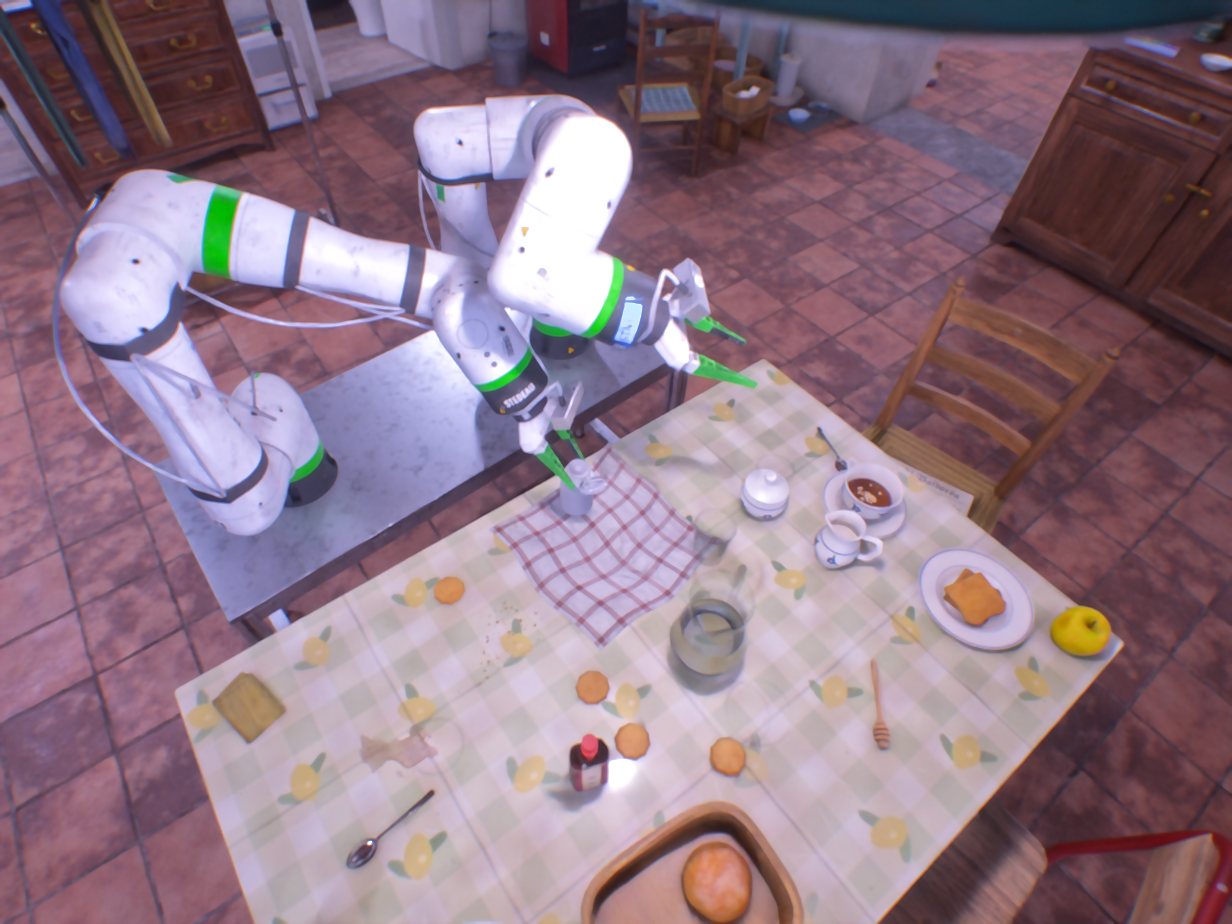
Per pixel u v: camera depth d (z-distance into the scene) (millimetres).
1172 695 1801
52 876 1516
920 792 946
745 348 2677
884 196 3420
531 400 996
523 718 1009
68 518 2144
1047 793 1646
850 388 2540
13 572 2021
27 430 2381
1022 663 1066
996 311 1488
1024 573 1170
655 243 3133
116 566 2034
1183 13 210
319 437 1441
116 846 1558
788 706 1023
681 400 1771
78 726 1732
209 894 1501
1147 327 2790
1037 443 1547
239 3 3544
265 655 1068
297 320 2770
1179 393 2539
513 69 4123
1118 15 203
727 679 1049
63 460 2295
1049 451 2350
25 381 2538
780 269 3014
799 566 1177
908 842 905
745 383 898
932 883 1141
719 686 1042
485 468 1391
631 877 874
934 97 4190
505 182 3474
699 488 1283
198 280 2658
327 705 1019
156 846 1560
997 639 1073
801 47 4024
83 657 1851
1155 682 1824
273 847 897
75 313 750
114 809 1609
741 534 1219
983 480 1709
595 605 1127
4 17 1761
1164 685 1819
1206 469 2306
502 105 1052
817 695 1034
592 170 700
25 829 1576
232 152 3676
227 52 3256
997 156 3710
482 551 1193
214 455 965
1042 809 1626
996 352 2677
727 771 955
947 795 943
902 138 3828
